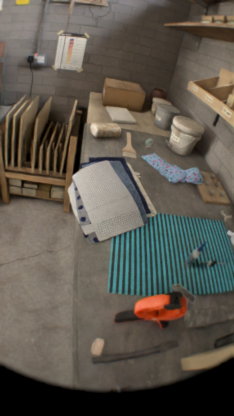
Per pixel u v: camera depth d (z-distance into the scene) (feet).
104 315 1.182
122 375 0.763
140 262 1.617
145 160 2.963
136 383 0.702
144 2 3.968
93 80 5.152
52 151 4.729
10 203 5.432
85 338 0.999
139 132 3.727
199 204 2.407
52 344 2.652
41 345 2.565
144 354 0.900
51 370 2.107
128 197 1.996
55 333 2.889
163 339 1.040
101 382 0.697
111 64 4.933
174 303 0.819
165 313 0.971
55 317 3.205
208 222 2.148
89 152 2.868
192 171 2.804
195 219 2.159
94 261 1.566
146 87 5.325
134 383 0.702
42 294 3.582
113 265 1.553
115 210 1.898
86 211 1.920
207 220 2.173
